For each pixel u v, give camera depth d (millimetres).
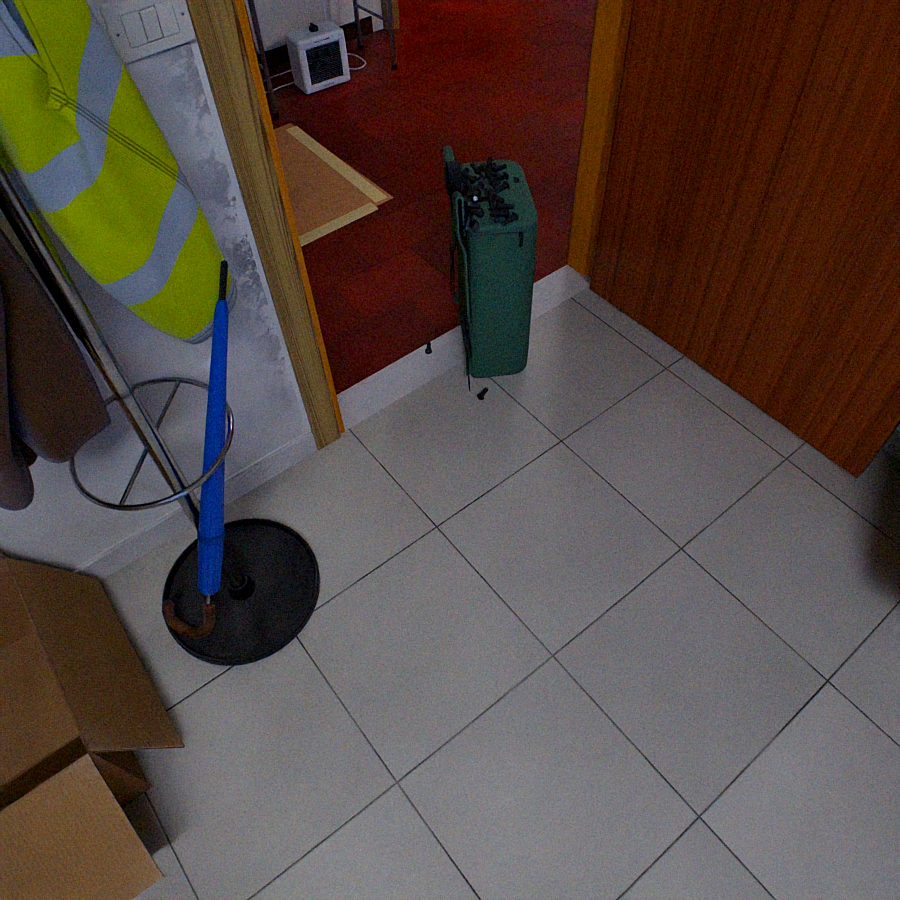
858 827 1231
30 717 1388
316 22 3131
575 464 1746
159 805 1295
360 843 1250
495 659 1453
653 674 1422
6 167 729
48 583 1372
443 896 1195
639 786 1293
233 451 1614
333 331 2062
